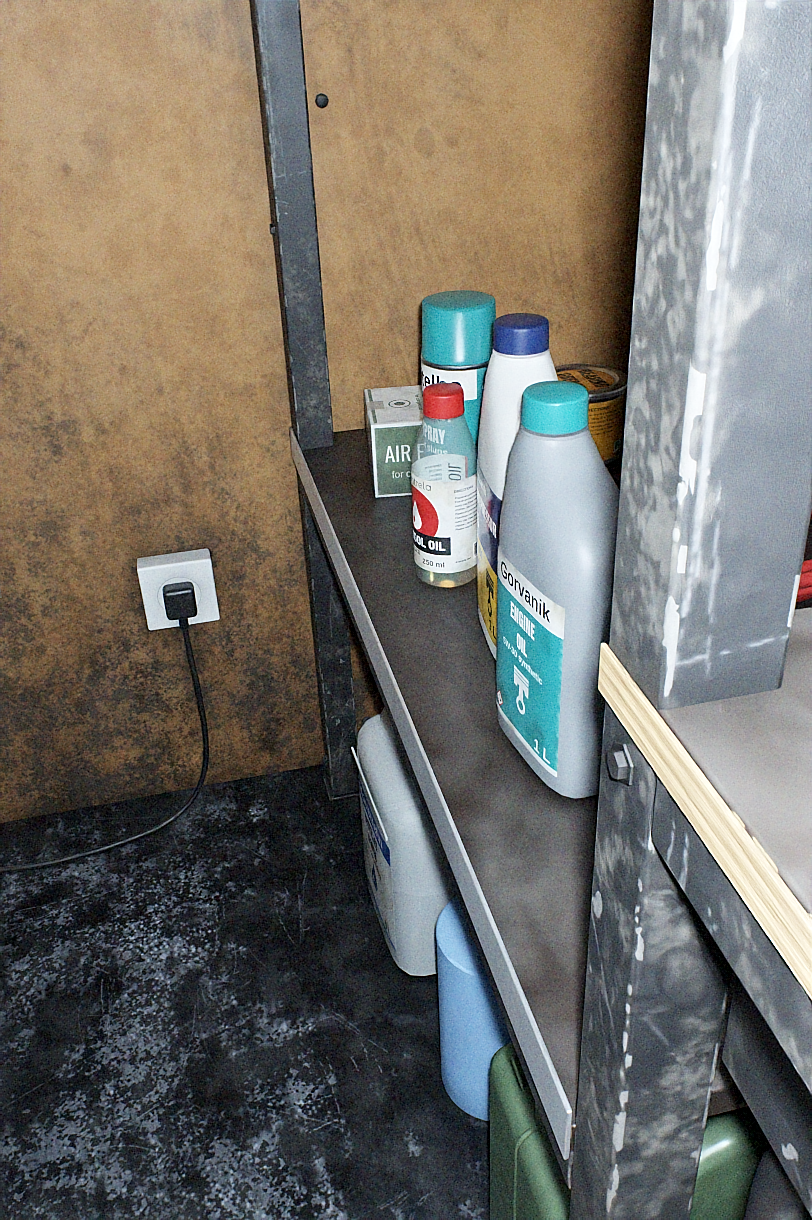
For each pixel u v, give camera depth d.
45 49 0.985
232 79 1.033
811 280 0.255
